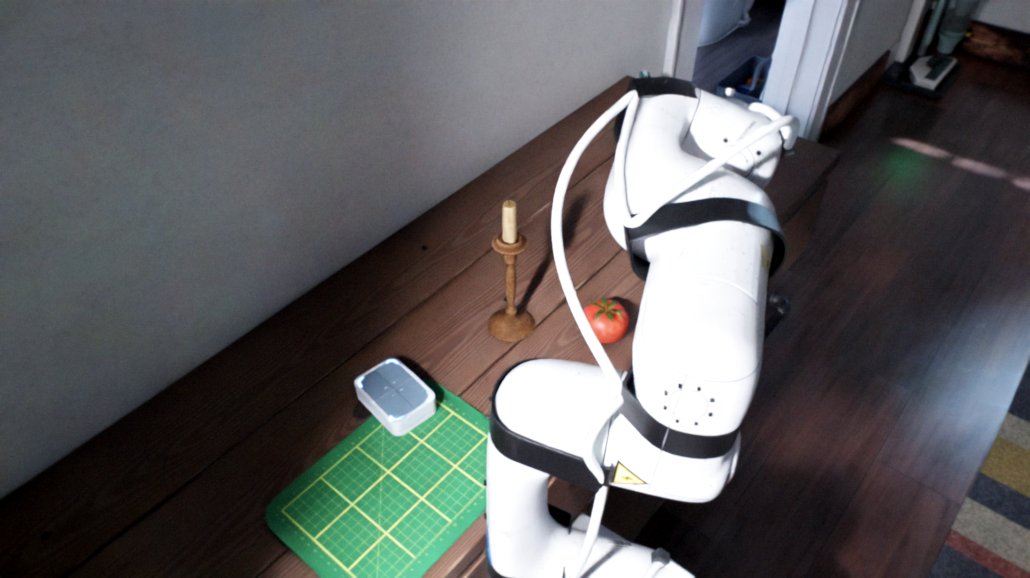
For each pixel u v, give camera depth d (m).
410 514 0.775
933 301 2.149
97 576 0.736
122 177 0.749
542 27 1.172
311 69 0.869
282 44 0.824
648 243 0.540
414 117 1.037
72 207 0.724
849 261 2.276
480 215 1.134
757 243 0.510
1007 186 2.533
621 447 0.508
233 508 0.787
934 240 2.340
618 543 0.662
